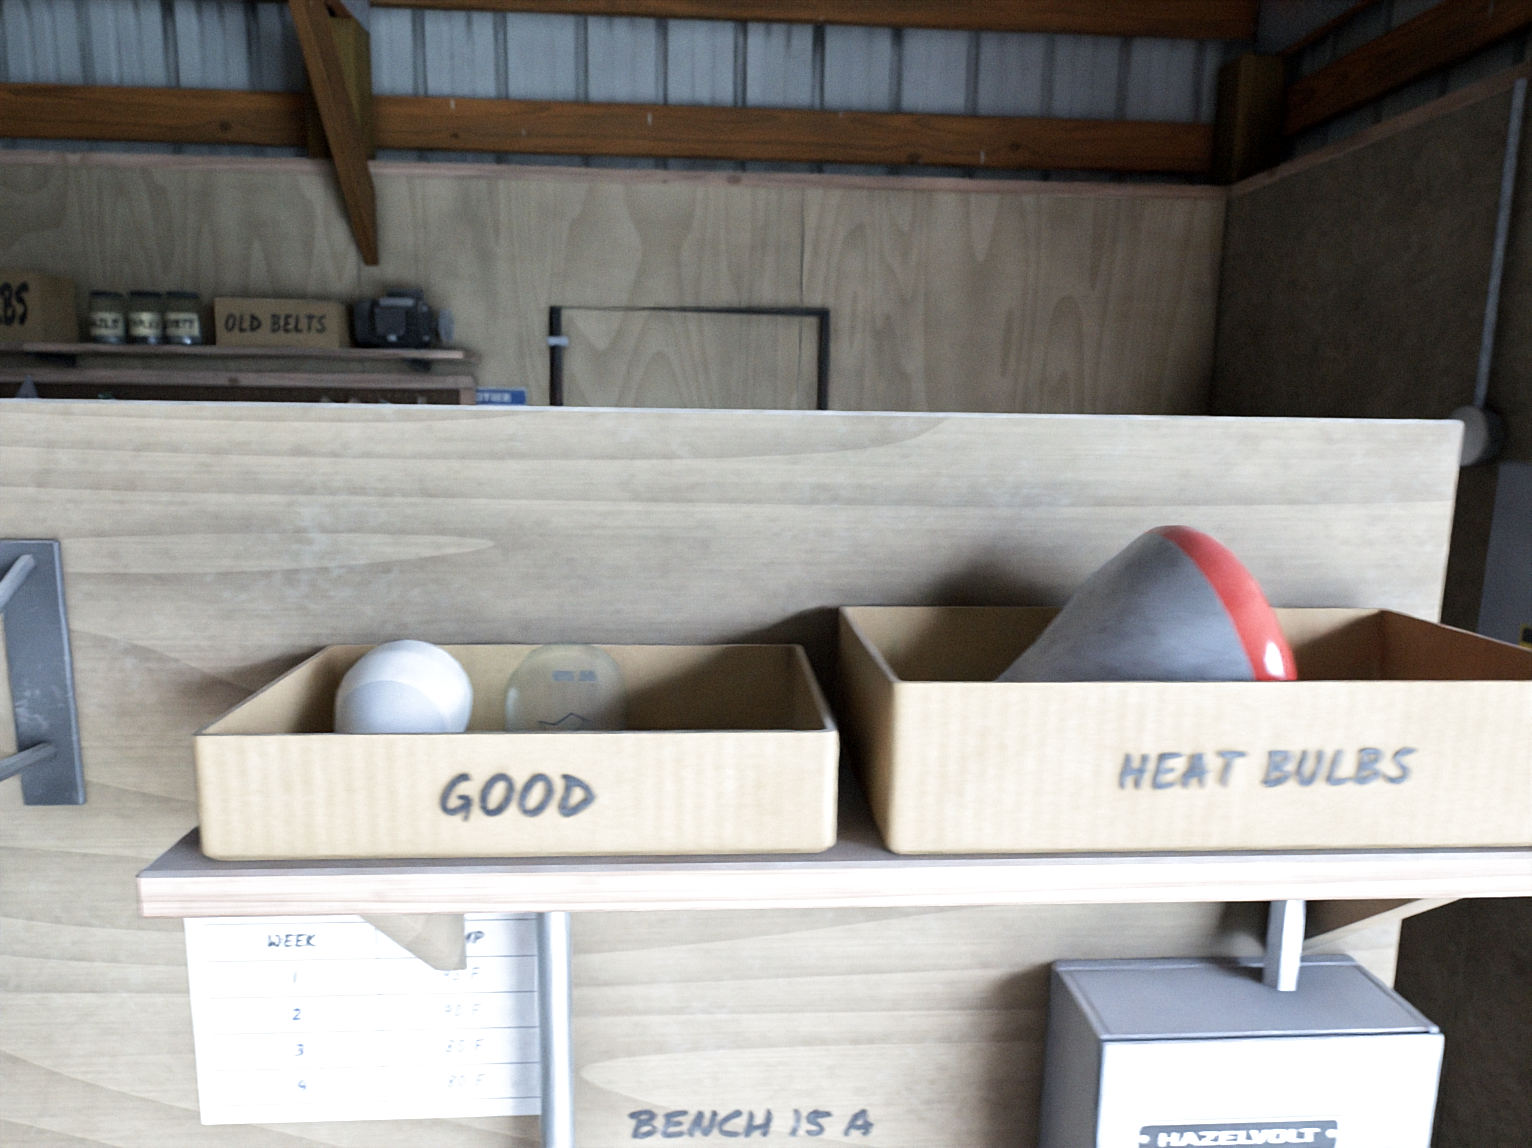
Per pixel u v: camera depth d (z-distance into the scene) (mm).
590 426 529
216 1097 577
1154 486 553
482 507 532
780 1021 592
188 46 2895
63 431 513
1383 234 2278
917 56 3022
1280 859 408
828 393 2975
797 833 400
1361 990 568
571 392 2929
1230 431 550
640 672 536
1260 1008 549
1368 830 413
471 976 575
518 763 388
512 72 2960
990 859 402
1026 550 554
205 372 2826
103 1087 573
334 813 387
